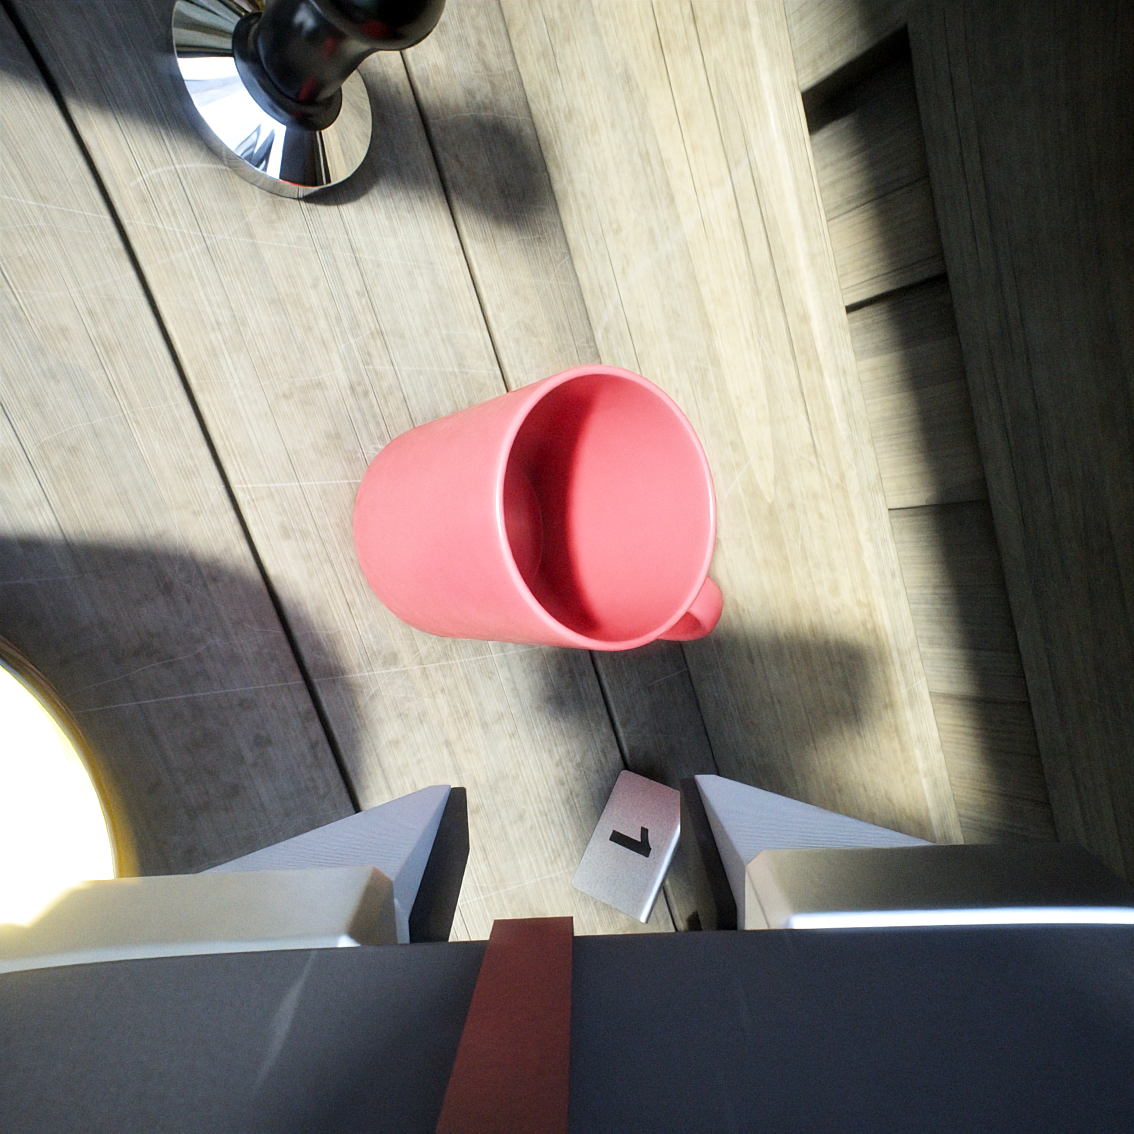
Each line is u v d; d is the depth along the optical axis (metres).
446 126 0.307
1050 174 0.291
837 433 0.274
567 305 0.340
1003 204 0.304
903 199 0.355
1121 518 0.312
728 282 0.285
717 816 0.089
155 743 0.248
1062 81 0.282
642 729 0.364
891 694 0.296
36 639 0.230
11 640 0.227
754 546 0.319
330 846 0.084
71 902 0.066
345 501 0.283
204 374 0.256
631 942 0.051
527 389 0.222
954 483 0.380
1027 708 0.404
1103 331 0.295
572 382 0.234
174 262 0.252
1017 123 0.293
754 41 0.249
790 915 0.061
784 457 0.293
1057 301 0.302
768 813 0.090
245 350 0.264
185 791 0.252
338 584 0.281
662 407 0.245
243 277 0.264
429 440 0.253
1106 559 0.321
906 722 0.296
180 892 0.066
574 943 0.051
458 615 0.252
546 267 0.334
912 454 0.392
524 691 0.326
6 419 0.227
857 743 0.316
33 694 0.159
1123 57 0.271
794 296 0.267
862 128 0.362
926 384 0.379
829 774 0.334
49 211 0.234
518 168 0.326
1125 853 0.360
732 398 0.301
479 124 0.316
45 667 0.232
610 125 0.299
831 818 0.087
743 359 0.291
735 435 0.306
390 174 0.294
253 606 0.264
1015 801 0.421
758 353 0.286
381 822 0.091
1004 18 0.288
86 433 0.238
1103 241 0.287
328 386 0.279
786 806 0.092
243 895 0.065
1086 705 0.348
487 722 0.316
